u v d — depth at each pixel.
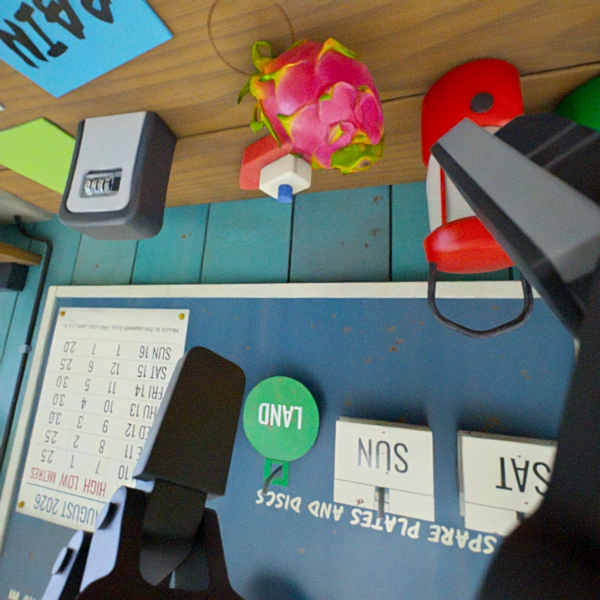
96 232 0.305
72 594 0.065
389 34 0.218
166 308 0.447
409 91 0.262
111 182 0.295
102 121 0.311
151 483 0.072
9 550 0.439
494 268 0.241
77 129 0.316
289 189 0.319
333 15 0.208
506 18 0.204
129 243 0.517
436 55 0.231
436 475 0.309
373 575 0.307
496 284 0.324
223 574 0.064
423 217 0.383
